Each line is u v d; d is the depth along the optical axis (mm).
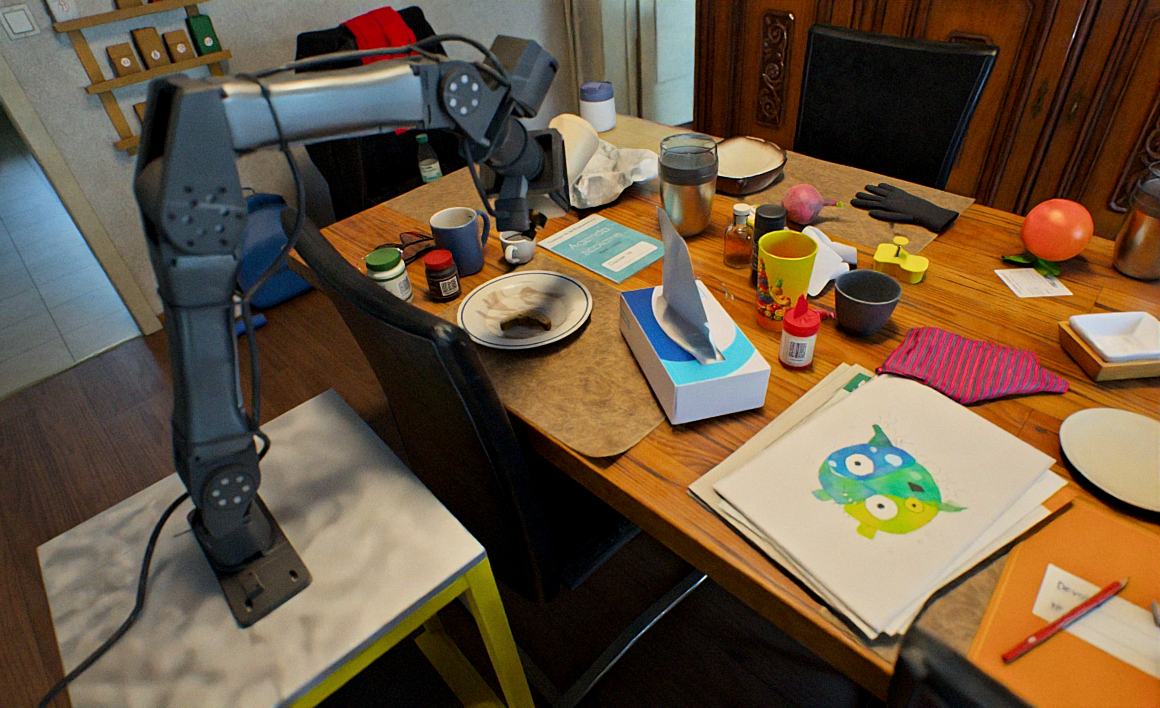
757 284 911
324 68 1896
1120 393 771
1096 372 776
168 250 472
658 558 1506
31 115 1907
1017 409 764
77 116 2004
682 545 682
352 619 598
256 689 549
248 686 552
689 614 1389
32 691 1335
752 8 2122
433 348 625
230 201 477
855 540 619
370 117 544
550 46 3281
